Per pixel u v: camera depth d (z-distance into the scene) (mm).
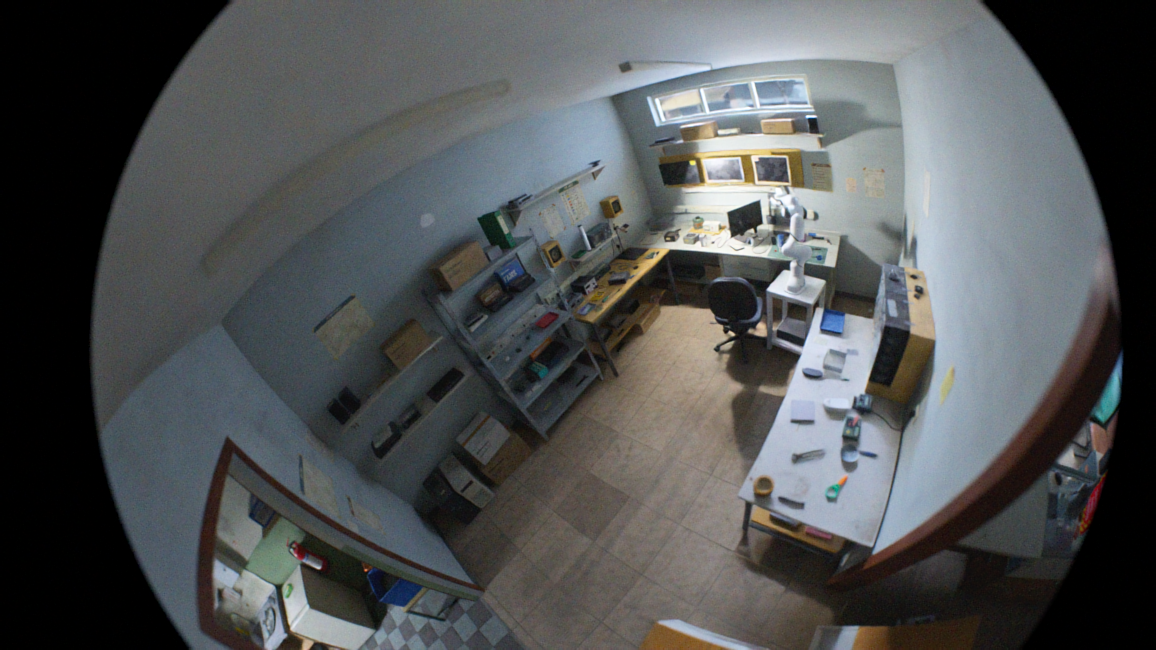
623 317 3622
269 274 1296
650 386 3122
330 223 1565
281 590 1258
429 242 2192
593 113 2957
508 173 2511
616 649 1435
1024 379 242
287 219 812
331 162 572
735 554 1721
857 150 1939
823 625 1102
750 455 2234
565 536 2209
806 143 2250
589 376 3303
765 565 1584
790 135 2141
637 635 1485
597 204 3372
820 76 1653
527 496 2590
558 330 3412
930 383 952
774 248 2838
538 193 2728
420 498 2541
